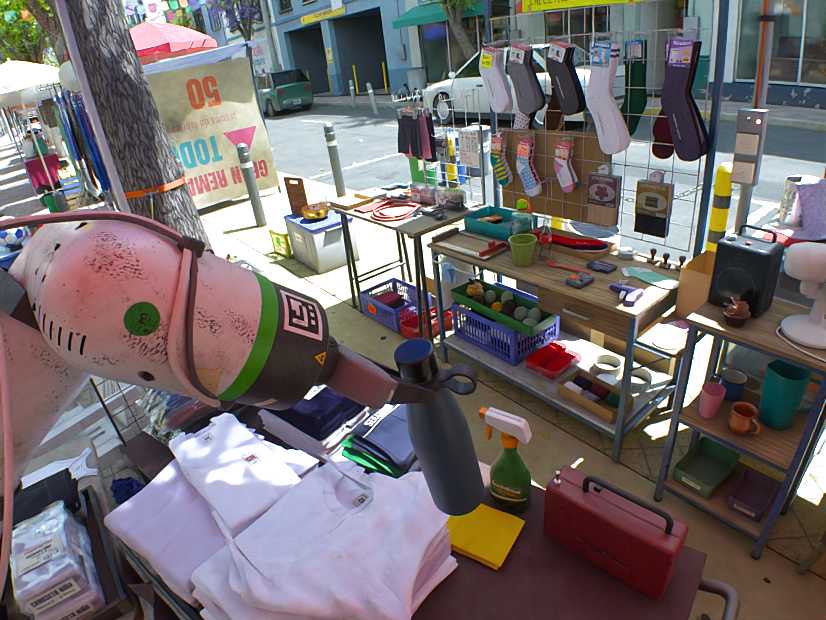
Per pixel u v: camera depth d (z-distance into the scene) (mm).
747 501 1577
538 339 2426
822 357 1169
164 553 861
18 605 940
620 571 787
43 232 349
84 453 1386
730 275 1375
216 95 5874
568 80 1895
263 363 342
